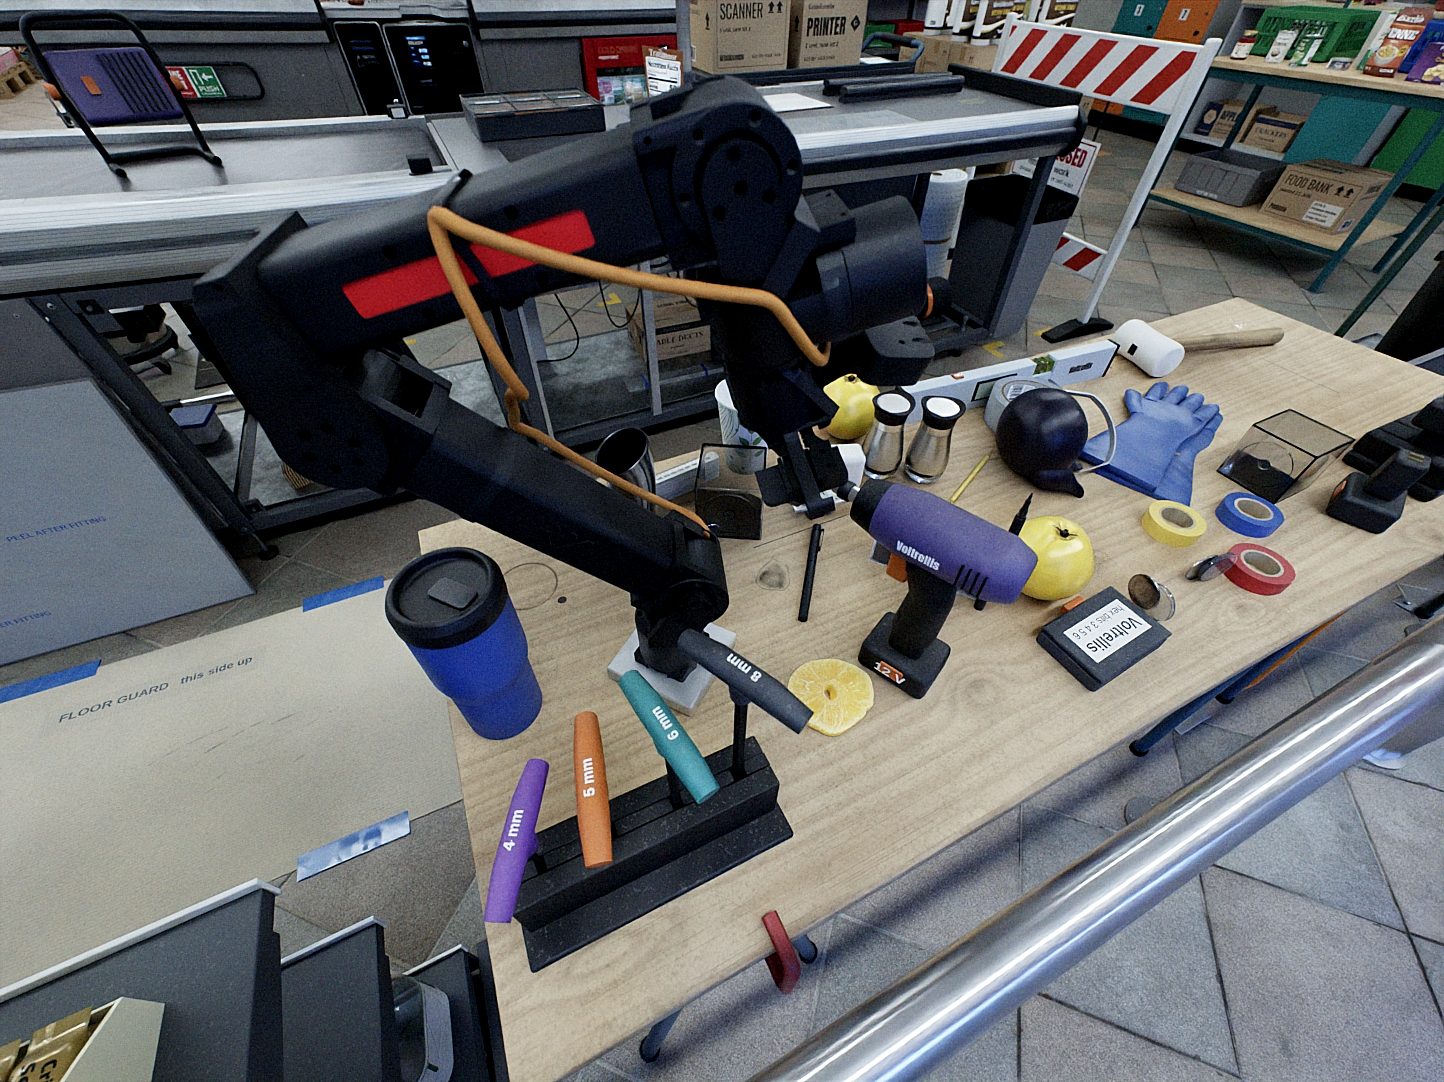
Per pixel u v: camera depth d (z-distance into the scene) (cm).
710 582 46.2
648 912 43.1
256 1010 45.4
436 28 319.5
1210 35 458.5
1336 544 70.6
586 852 32.4
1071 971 104.0
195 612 154.8
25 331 115.5
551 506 39.1
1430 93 251.1
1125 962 105.1
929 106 192.7
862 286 30.6
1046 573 58.8
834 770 51.0
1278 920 110.2
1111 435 78.3
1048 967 26.5
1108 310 285.1
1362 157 404.1
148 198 112.3
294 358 28.1
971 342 240.0
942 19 396.4
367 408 31.3
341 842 116.5
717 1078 93.8
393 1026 65.0
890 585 65.3
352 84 320.6
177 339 236.7
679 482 73.4
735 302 28.9
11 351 116.6
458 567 44.2
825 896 44.3
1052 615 62.8
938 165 176.4
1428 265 323.5
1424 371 98.3
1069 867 29.9
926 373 241.8
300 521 178.4
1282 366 99.3
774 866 45.7
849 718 53.7
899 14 536.3
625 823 41.9
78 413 124.9
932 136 168.7
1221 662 59.0
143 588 146.7
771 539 69.9
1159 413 86.7
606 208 26.8
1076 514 73.6
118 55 120.2
